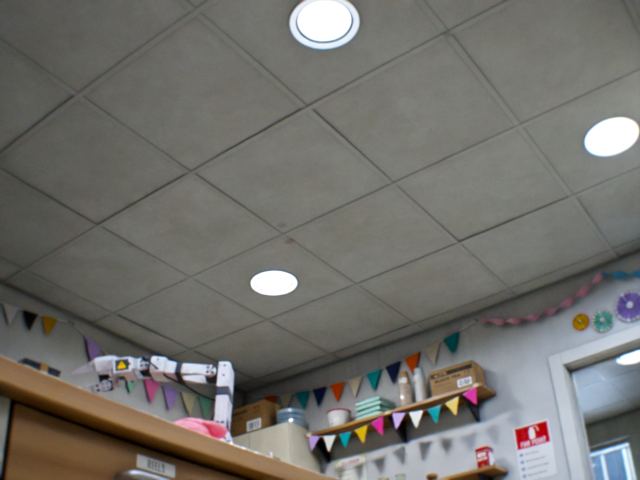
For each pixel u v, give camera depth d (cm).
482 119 286.8
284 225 339.9
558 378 370.2
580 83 271.6
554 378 371.6
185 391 454.3
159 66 256.2
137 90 265.0
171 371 143.2
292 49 253.0
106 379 144.0
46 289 377.6
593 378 517.8
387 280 384.9
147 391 425.7
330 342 442.0
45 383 84.3
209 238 345.6
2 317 362.2
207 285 380.6
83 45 245.2
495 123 288.9
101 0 230.0
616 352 363.1
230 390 142.2
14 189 307.6
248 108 276.5
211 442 103.9
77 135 282.6
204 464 105.7
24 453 81.3
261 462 111.1
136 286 378.6
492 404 387.9
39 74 255.1
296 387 476.1
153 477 91.4
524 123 289.0
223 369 142.9
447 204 332.6
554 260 377.2
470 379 383.8
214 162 300.3
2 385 80.1
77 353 395.1
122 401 408.5
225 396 139.7
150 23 239.6
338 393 452.0
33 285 373.9
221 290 385.4
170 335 426.2
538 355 384.6
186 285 379.8
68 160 294.6
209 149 294.2
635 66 264.4
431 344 429.2
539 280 393.7
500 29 249.3
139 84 262.6
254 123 283.4
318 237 349.1
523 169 313.8
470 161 307.9
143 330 419.6
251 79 264.4
